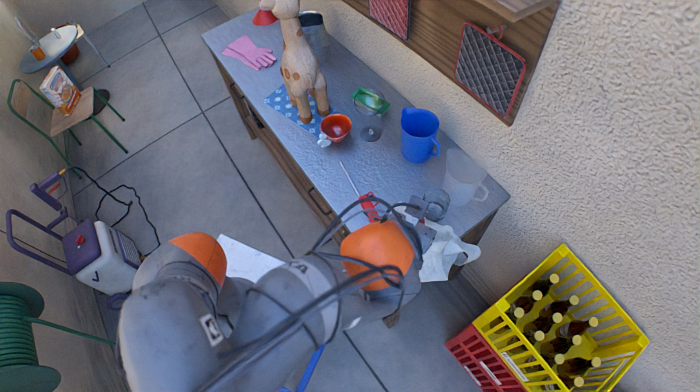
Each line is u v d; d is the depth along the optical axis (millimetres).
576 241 986
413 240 641
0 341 791
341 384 1664
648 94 572
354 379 1672
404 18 1015
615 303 911
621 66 594
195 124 2576
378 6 1086
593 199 847
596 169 791
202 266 673
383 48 1328
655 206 680
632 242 790
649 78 554
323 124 1271
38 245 1618
